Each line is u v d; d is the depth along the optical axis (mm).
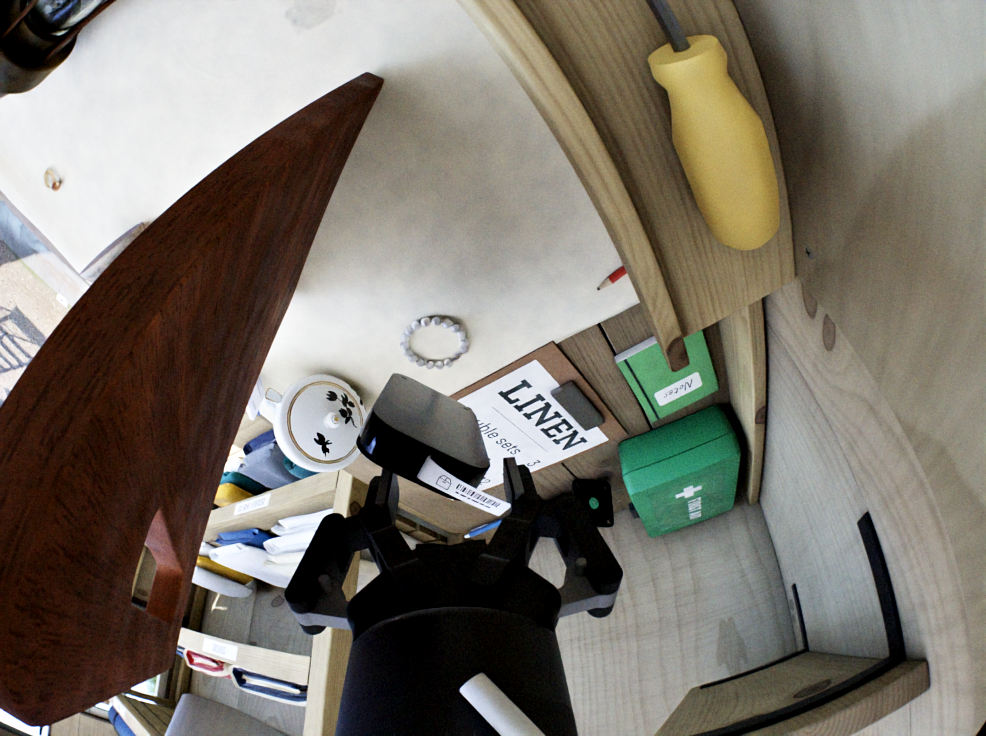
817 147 89
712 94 86
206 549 1090
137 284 52
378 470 614
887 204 64
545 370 438
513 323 398
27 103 202
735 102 85
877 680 67
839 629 180
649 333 400
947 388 53
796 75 76
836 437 184
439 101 254
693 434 477
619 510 727
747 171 96
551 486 642
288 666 499
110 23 176
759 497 540
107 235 323
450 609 106
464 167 290
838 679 111
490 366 442
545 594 133
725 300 175
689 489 488
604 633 593
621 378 451
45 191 275
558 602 130
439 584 145
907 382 79
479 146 277
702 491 497
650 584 601
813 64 64
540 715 74
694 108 93
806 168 104
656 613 558
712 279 167
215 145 271
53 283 1421
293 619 1086
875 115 50
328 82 242
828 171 90
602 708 492
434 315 395
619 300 371
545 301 378
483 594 134
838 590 192
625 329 398
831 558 212
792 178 120
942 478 56
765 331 283
